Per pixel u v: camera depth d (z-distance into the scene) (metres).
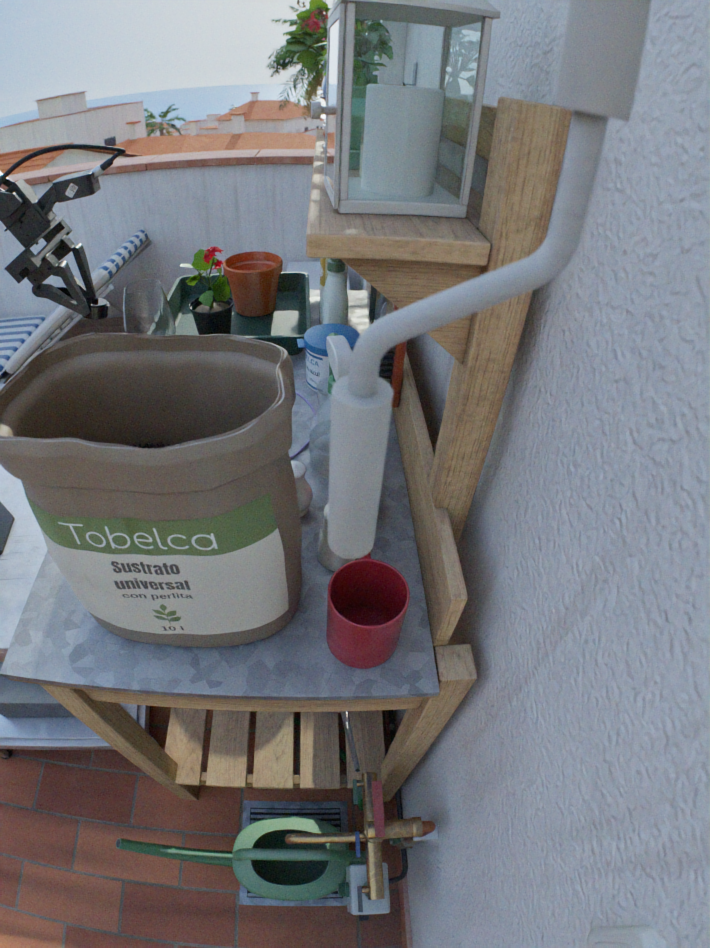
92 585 0.428
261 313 1.094
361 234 0.342
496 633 0.508
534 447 0.427
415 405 0.696
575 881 0.279
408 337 0.196
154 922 0.823
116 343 0.433
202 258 0.896
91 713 0.583
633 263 0.265
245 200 1.961
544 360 0.402
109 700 0.574
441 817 0.670
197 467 0.333
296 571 0.502
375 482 0.246
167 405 0.492
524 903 0.351
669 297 0.235
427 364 0.864
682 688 0.216
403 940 0.811
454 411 0.469
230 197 1.947
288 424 0.365
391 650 0.503
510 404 0.483
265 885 0.765
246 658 0.513
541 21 0.324
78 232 1.991
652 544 0.256
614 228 0.281
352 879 0.655
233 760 0.945
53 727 1.028
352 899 0.630
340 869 0.802
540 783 0.367
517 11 0.365
